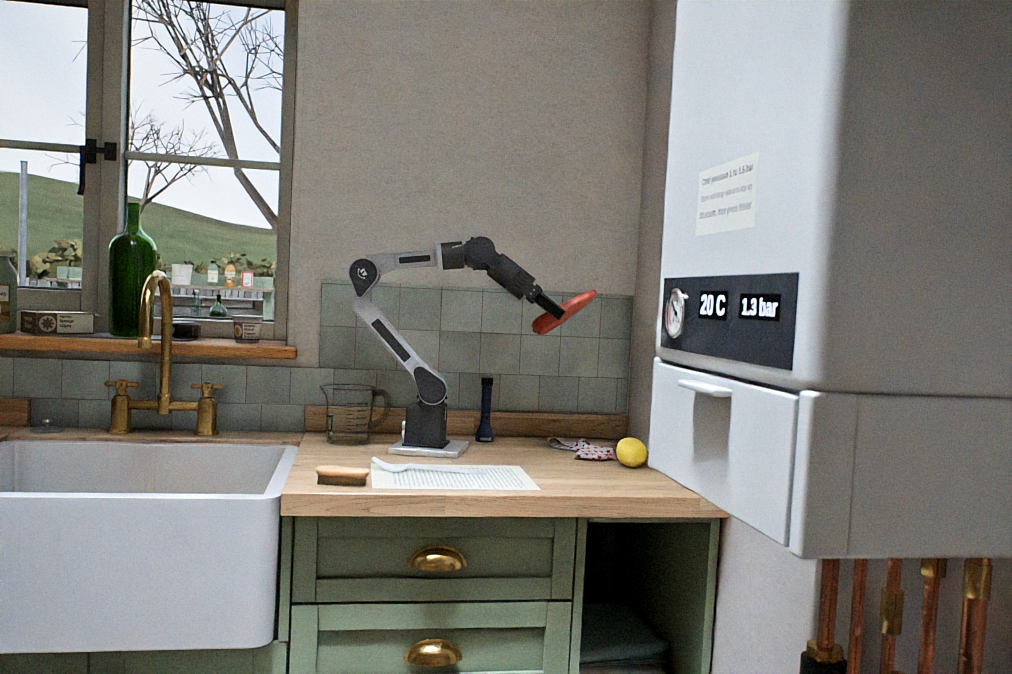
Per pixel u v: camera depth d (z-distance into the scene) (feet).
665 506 4.921
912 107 2.399
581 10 6.714
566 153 6.767
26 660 4.496
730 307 2.919
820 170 2.398
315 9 6.368
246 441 6.056
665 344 3.522
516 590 4.936
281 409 6.485
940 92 2.411
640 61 6.823
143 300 5.461
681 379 3.346
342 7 6.399
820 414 2.412
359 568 4.795
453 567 4.782
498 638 4.962
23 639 4.373
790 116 2.569
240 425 6.440
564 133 6.754
